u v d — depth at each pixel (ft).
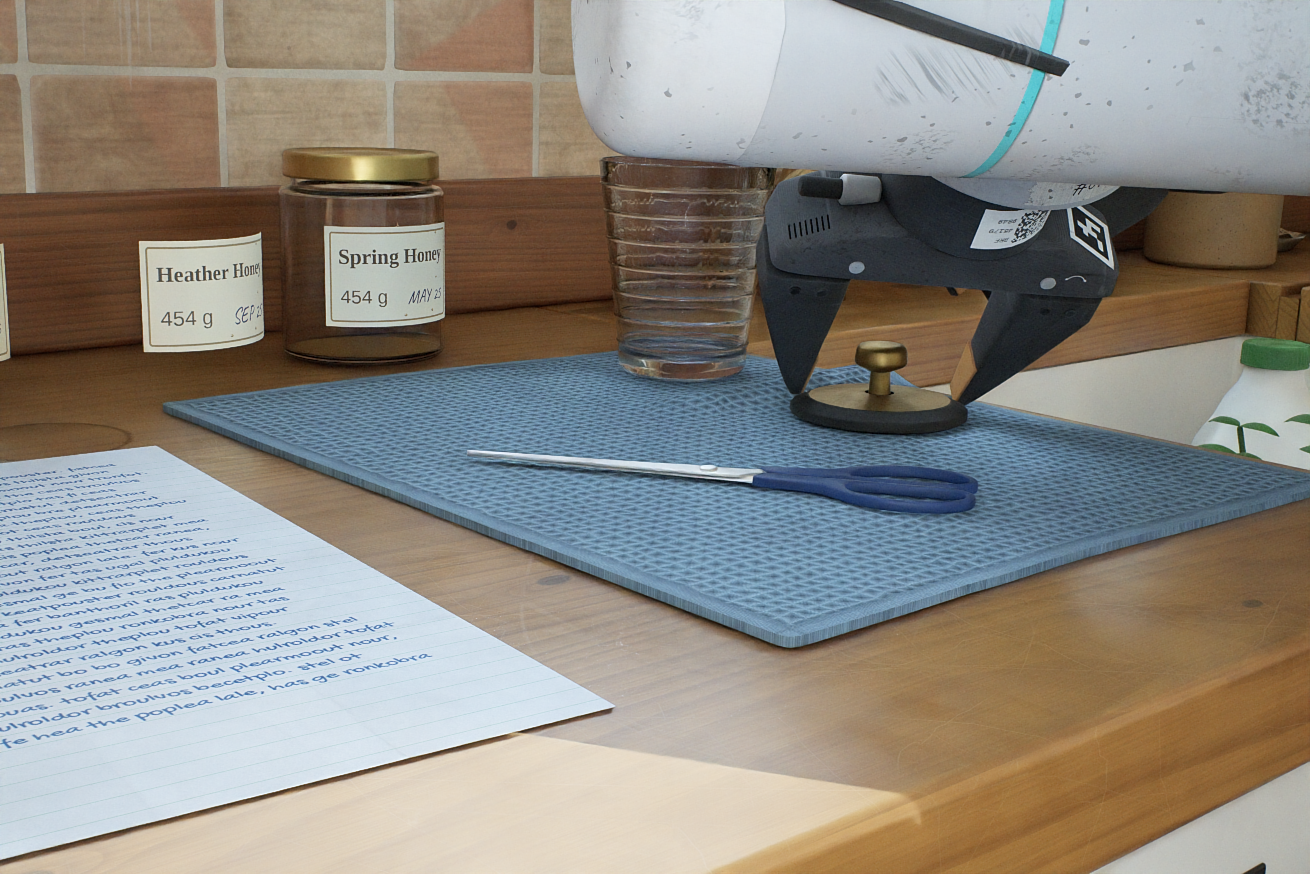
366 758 1.122
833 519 1.711
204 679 1.255
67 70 2.577
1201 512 1.782
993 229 1.859
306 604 1.432
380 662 1.300
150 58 2.656
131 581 1.481
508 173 3.162
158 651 1.311
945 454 2.018
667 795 1.084
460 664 1.300
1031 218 1.865
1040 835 1.199
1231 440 3.341
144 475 1.849
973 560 1.585
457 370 2.474
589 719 1.205
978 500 1.803
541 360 2.574
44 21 2.535
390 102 2.967
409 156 2.493
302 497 1.785
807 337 2.097
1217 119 1.230
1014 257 1.954
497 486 1.812
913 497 1.806
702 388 2.376
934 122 1.206
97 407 2.203
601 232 3.259
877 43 1.147
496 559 1.583
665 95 1.161
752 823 1.047
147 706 1.201
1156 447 2.087
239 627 1.370
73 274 2.576
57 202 2.539
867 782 1.112
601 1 1.198
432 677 1.272
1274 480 1.932
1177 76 1.197
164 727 1.165
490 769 1.116
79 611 1.399
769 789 1.097
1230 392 3.447
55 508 1.708
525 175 3.189
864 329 3.037
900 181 1.889
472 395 2.294
